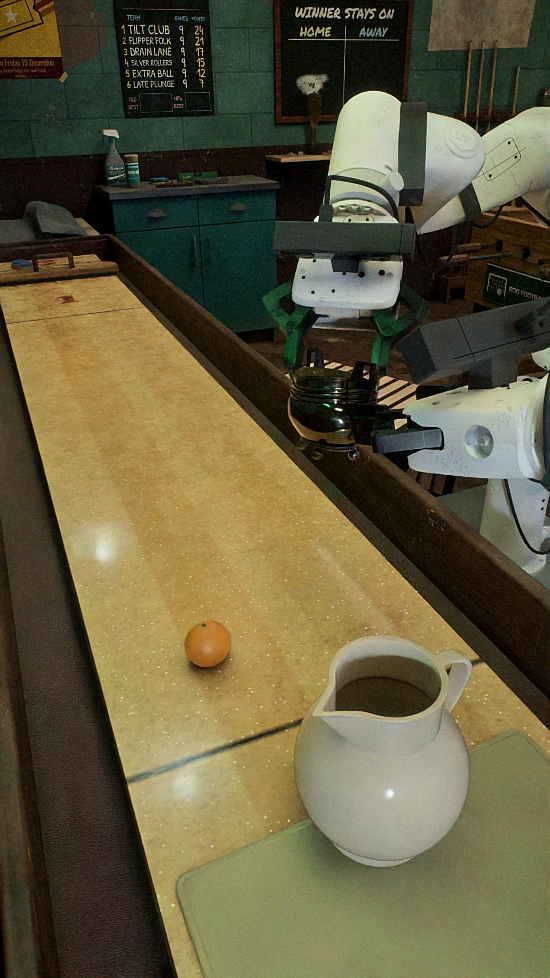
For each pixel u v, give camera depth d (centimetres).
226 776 64.5
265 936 52.0
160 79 367.4
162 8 353.3
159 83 368.1
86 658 88.2
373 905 53.8
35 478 130.1
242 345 160.1
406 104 69.5
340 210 66.7
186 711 71.4
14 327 191.4
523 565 111.9
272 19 375.5
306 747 54.3
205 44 368.0
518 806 61.0
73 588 98.3
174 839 59.1
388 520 109.2
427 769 50.6
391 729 49.0
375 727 49.2
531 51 440.1
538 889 54.7
